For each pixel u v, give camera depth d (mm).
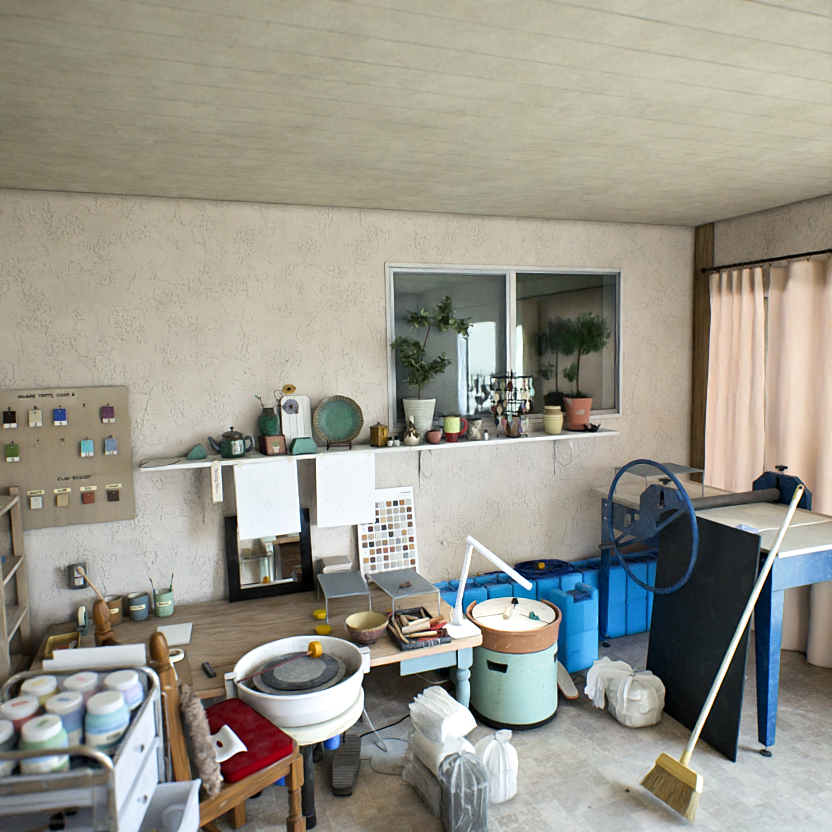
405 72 1795
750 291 3817
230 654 2794
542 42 1634
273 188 3047
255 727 2209
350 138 2347
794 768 2718
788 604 3664
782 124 2292
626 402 4223
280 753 2104
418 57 1704
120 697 1545
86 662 1719
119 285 3142
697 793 2429
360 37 1588
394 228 3588
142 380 3212
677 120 2228
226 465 3386
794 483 3429
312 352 3490
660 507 3276
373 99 1984
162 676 1796
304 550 3509
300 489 3531
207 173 2768
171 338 3242
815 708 3156
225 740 2127
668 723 3057
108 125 2162
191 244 3238
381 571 3641
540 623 3021
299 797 2192
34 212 2993
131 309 3169
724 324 3981
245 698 2435
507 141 2419
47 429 3071
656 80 1885
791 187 3241
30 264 3007
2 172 2689
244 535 3217
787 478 3467
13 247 2978
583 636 3559
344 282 3518
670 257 4244
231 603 3360
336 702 2430
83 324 3102
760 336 3762
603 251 4065
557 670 3312
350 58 1701
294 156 2551
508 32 1578
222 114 2084
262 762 2060
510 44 1641
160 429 3259
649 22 1543
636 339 4207
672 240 4239
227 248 3297
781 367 3693
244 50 1644
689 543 3062
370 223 3540
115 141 2327
